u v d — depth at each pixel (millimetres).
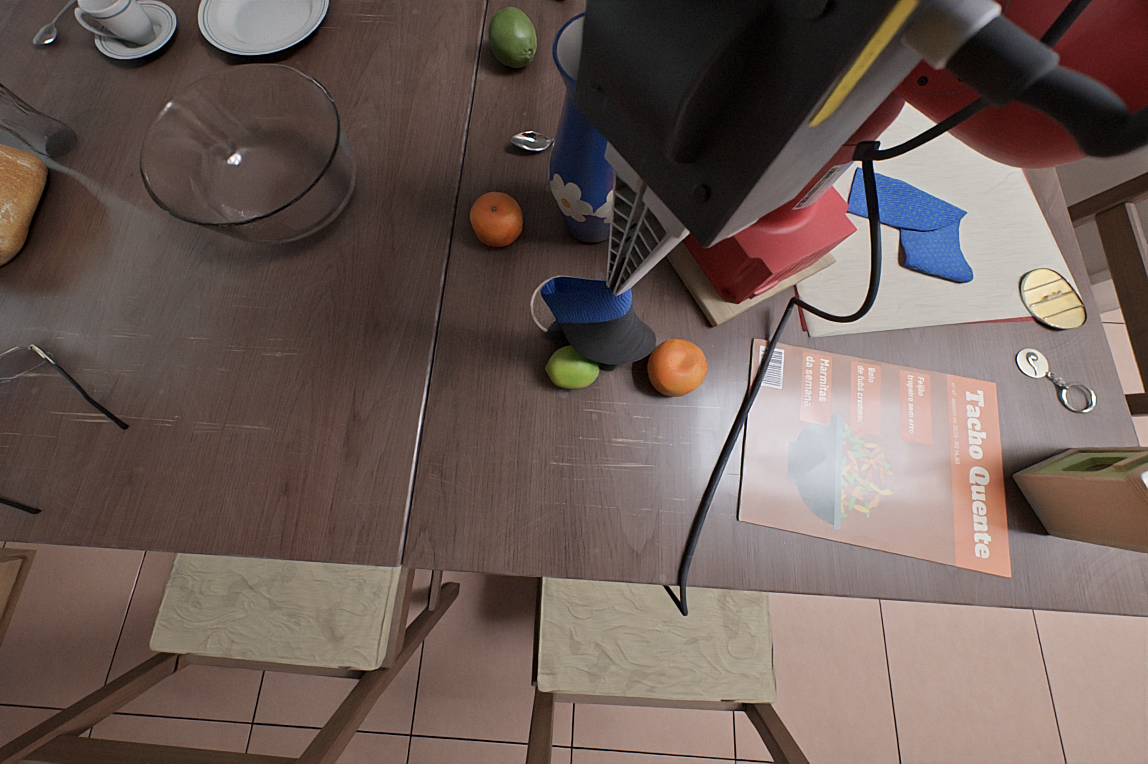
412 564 372
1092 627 1016
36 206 460
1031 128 186
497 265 452
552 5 556
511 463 395
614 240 210
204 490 390
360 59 532
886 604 1032
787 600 1035
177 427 406
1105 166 857
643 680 595
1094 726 962
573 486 389
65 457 399
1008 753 949
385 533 379
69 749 468
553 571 370
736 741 958
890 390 409
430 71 526
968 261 449
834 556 372
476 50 536
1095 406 407
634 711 974
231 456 398
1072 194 914
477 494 388
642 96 98
